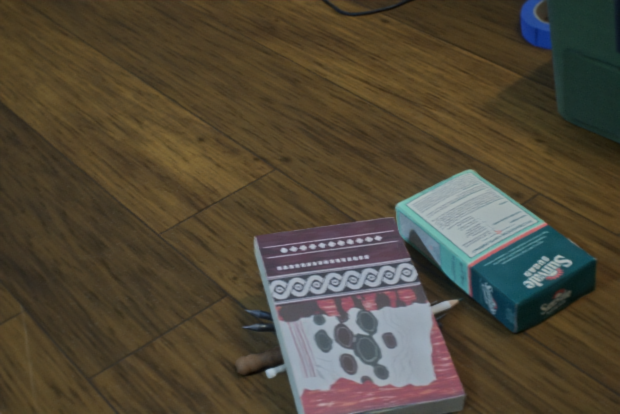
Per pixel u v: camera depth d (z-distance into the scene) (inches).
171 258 41.75
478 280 36.31
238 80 52.02
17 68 56.39
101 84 53.69
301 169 45.27
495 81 48.58
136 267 41.62
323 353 33.67
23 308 40.66
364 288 35.78
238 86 51.56
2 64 57.01
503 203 38.77
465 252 37.02
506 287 35.47
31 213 45.58
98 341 38.56
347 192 43.51
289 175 45.05
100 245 43.08
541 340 35.45
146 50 55.90
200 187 45.30
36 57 57.08
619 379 33.64
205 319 38.66
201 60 54.17
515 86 48.00
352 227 37.71
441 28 53.21
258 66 52.83
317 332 34.25
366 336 34.34
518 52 50.30
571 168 42.62
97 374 37.24
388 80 49.99
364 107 48.43
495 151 44.28
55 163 48.45
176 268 41.22
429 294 38.00
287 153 46.39
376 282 36.01
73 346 38.54
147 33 57.44
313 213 42.73
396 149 45.43
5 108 53.16
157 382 36.48
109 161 47.93
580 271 35.79
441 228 38.13
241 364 35.80
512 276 35.84
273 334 37.53
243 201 44.06
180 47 55.61
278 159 46.12
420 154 44.89
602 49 41.14
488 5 54.40
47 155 49.09
